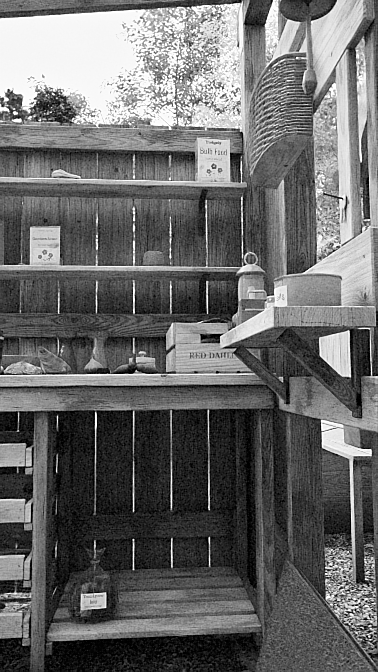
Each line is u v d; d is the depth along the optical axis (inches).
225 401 59.77
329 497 116.18
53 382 58.06
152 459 81.40
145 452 81.39
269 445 60.56
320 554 56.32
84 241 83.08
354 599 81.58
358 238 36.32
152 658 65.35
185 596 67.69
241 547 76.32
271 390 60.27
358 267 36.32
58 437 75.83
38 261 76.81
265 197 81.65
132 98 838.59
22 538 71.31
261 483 60.21
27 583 57.44
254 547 78.21
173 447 81.79
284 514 70.39
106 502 80.42
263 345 54.54
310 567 56.13
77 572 76.32
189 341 64.80
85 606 59.47
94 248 83.12
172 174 84.98
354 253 37.02
